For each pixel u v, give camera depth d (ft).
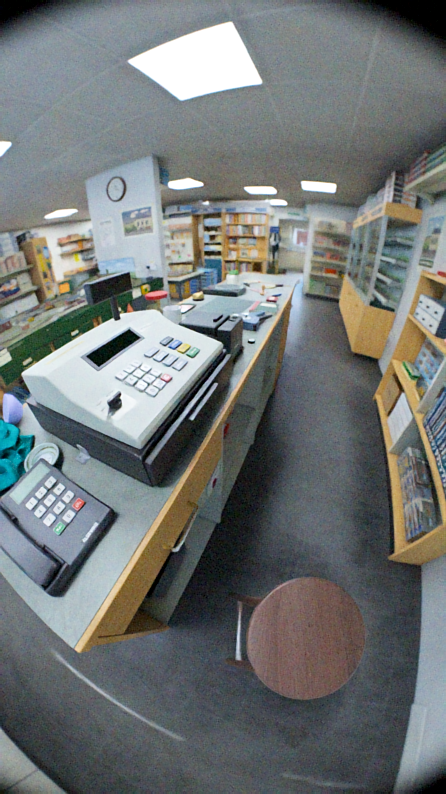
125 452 1.255
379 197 6.056
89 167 5.708
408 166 3.945
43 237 9.088
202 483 2.020
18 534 0.879
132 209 7.399
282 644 1.206
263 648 1.196
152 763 1.048
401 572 2.897
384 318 7.432
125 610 1.125
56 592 0.844
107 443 1.294
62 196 8.344
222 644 2.470
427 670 1.428
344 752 0.962
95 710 1.551
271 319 3.731
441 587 2.150
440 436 2.899
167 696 1.848
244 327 3.350
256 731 1.424
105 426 1.253
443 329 3.333
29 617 2.455
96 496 1.366
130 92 2.184
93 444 1.418
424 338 4.806
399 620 2.281
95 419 1.259
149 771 0.949
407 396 4.330
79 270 17.772
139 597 1.290
